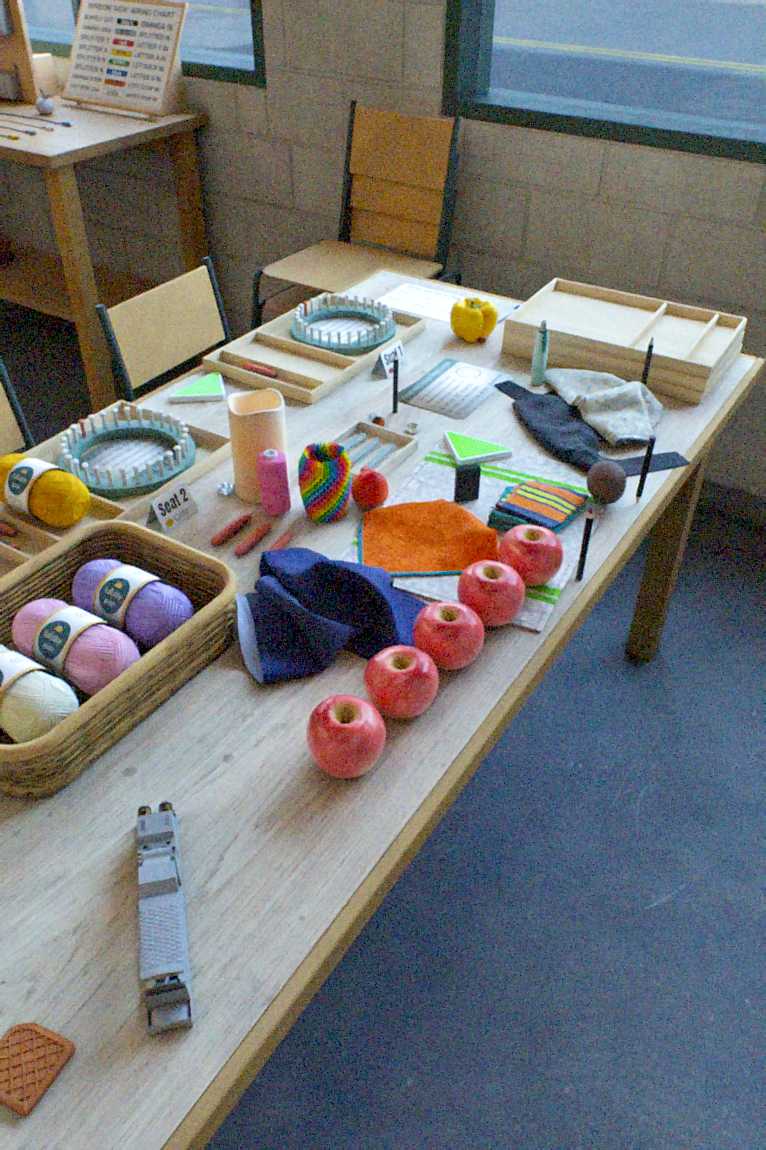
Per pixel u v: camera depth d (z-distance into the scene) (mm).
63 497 1281
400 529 1317
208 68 2868
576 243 2519
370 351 1799
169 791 963
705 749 2001
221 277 3293
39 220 3663
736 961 1618
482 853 1786
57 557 1158
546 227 2542
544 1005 1552
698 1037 1513
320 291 2409
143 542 1190
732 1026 1528
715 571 2499
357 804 953
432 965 1605
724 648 2257
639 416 1562
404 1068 1469
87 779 974
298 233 3009
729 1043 1506
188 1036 765
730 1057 1488
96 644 1019
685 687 2149
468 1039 1506
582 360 1734
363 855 904
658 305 1857
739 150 2186
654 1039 1510
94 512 1358
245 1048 758
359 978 1585
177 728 1032
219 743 1016
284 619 1169
